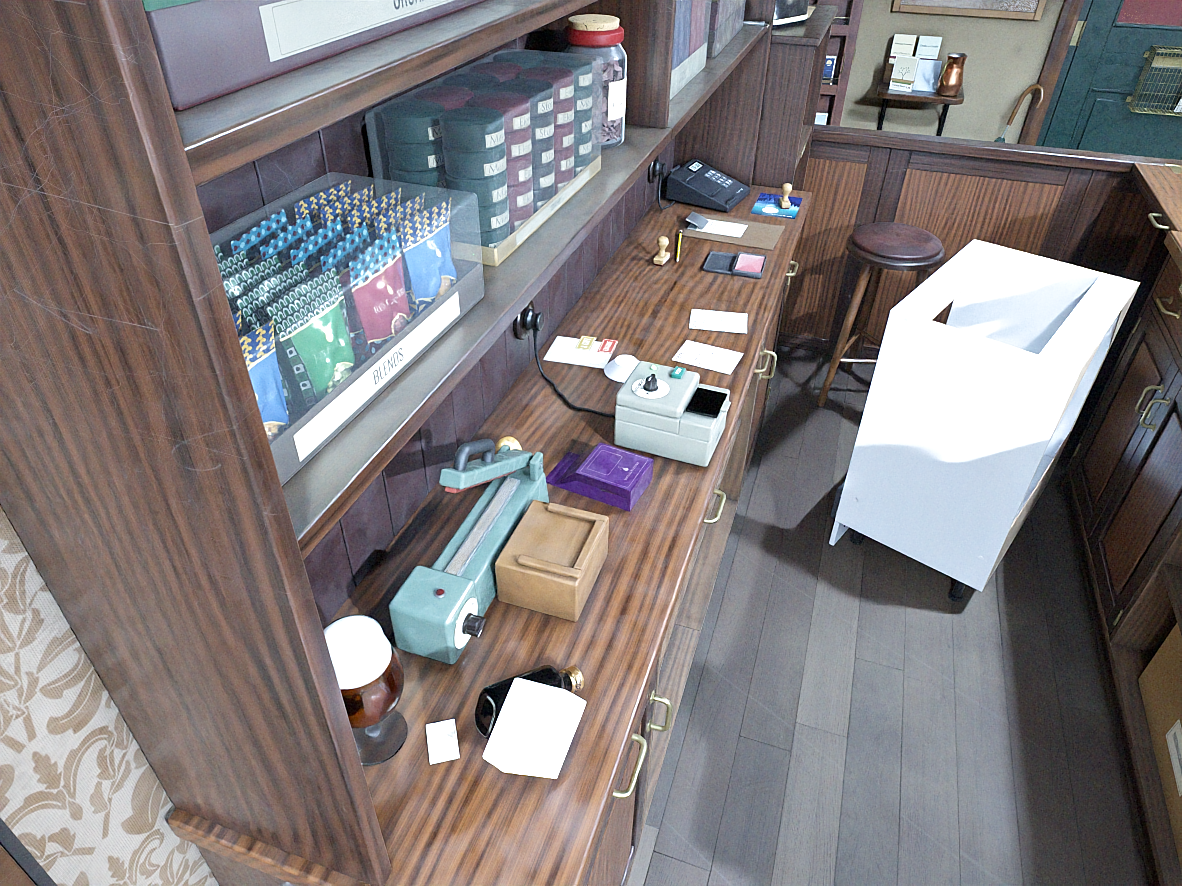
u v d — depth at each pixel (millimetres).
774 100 2345
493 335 811
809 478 2746
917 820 1786
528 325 1509
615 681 1009
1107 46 3580
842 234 3108
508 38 707
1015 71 3713
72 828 758
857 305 2855
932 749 1926
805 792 1836
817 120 3734
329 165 880
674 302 1843
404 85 567
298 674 603
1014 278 2330
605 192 1113
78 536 594
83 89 357
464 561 1073
